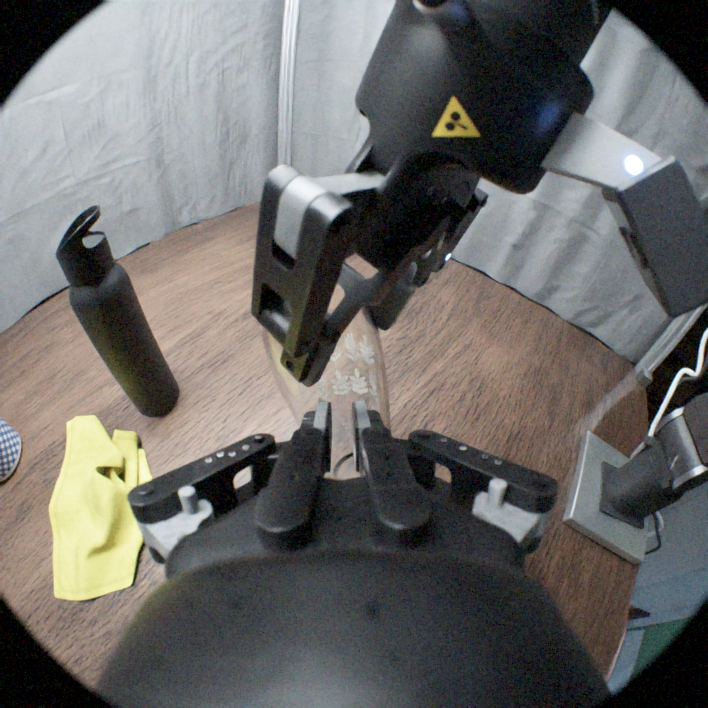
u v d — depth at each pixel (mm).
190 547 53
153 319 446
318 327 101
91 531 211
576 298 540
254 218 742
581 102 54
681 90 182
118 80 333
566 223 477
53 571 169
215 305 484
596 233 451
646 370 460
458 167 89
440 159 78
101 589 177
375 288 106
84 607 158
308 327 94
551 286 572
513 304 588
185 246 618
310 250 70
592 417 399
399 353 451
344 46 497
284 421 353
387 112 69
